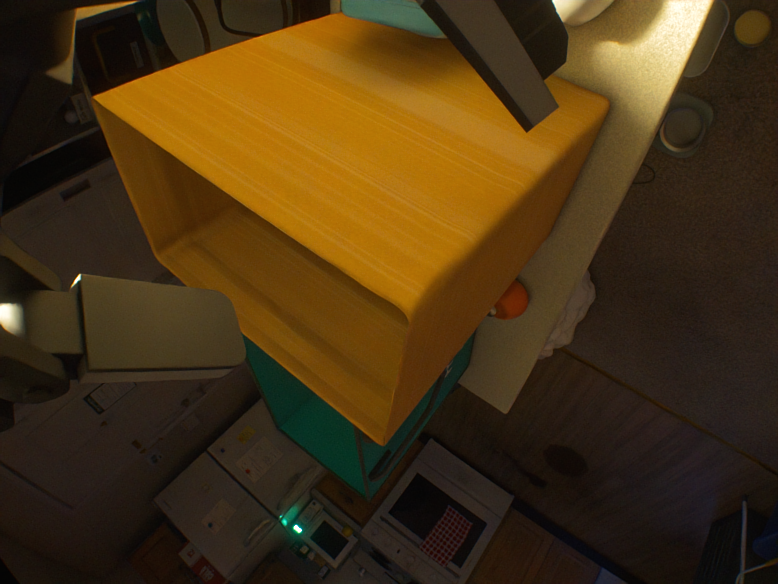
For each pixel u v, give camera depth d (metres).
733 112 1.073
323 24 0.436
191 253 0.452
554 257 0.555
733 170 1.154
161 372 0.090
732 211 1.217
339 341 0.405
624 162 0.432
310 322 0.415
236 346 0.107
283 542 3.144
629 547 2.677
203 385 2.965
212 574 2.657
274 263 0.457
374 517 2.927
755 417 1.554
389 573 3.171
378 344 0.409
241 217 0.497
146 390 2.523
